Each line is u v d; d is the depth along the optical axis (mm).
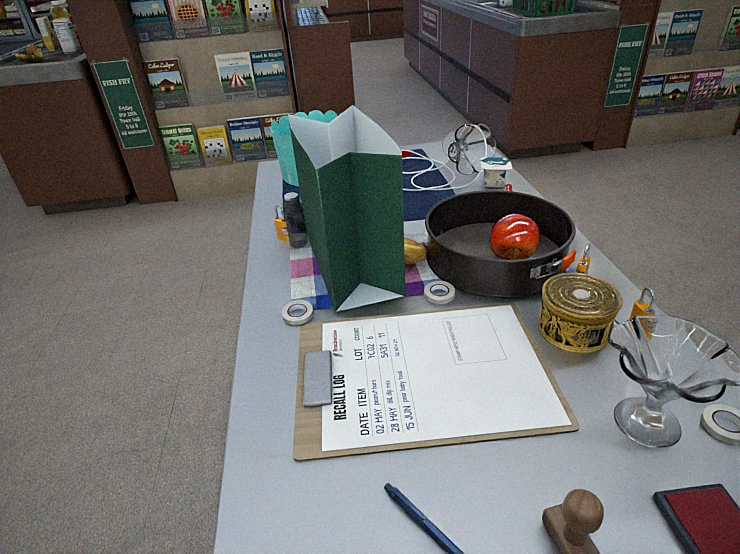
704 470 490
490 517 464
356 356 650
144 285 2373
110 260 2591
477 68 3631
